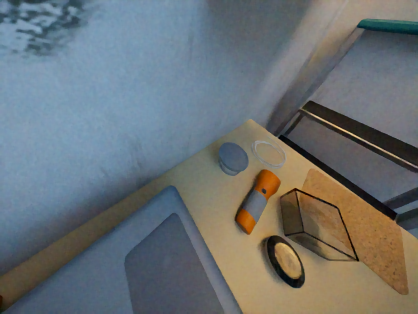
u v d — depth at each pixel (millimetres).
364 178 564
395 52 424
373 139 431
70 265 155
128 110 207
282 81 551
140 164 305
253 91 439
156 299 136
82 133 185
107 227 300
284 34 349
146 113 231
